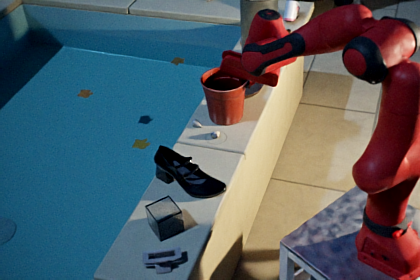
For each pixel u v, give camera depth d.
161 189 1.745
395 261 1.619
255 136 1.962
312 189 2.451
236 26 2.665
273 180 2.508
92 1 2.882
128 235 1.603
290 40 1.513
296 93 2.828
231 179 1.764
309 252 1.719
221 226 1.831
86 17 2.920
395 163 1.435
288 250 1.754
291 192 2.442
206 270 1.741
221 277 1.938
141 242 1.579
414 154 1.486
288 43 1.523
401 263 1.607
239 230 2.089
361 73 1.337
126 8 2.807
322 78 3.144
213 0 2.811
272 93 2.135
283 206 2.379
